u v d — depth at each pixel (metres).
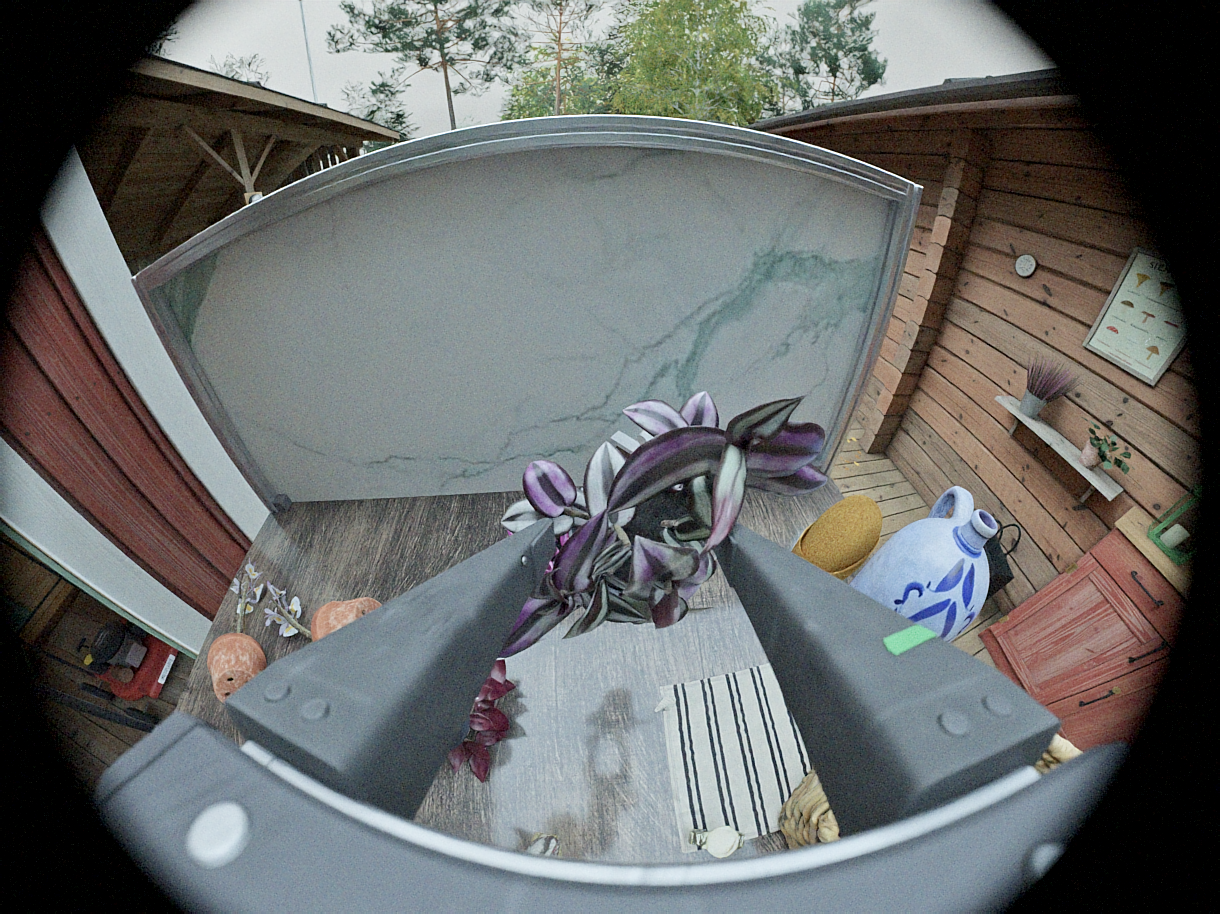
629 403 0.659
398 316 0.504
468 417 0.650
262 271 0.392
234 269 0.372
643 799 0.335
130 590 0.353
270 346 0.485
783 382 0.643
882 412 1.876
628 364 0.606
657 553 0.136
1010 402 0.952
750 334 0.574
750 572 0.092
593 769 0.372
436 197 0.389
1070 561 0.700
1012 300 0.899
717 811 0.310
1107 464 0.491
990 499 1.190
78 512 0.270
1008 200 0.734
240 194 1.448
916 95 0.621
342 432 0.639
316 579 0.591
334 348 0.518
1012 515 1.049
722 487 0.129
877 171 0.327
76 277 0.218
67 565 0.226
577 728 0.420
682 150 0.369
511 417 0.659
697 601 0.571
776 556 0.091
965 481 1.370
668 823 0.306
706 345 0.587
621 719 0.429
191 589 0.533
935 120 0.894
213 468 0.658
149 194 1.196
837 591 0.065
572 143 0.335
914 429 1.773
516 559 0.102
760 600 0.082
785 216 0.429
